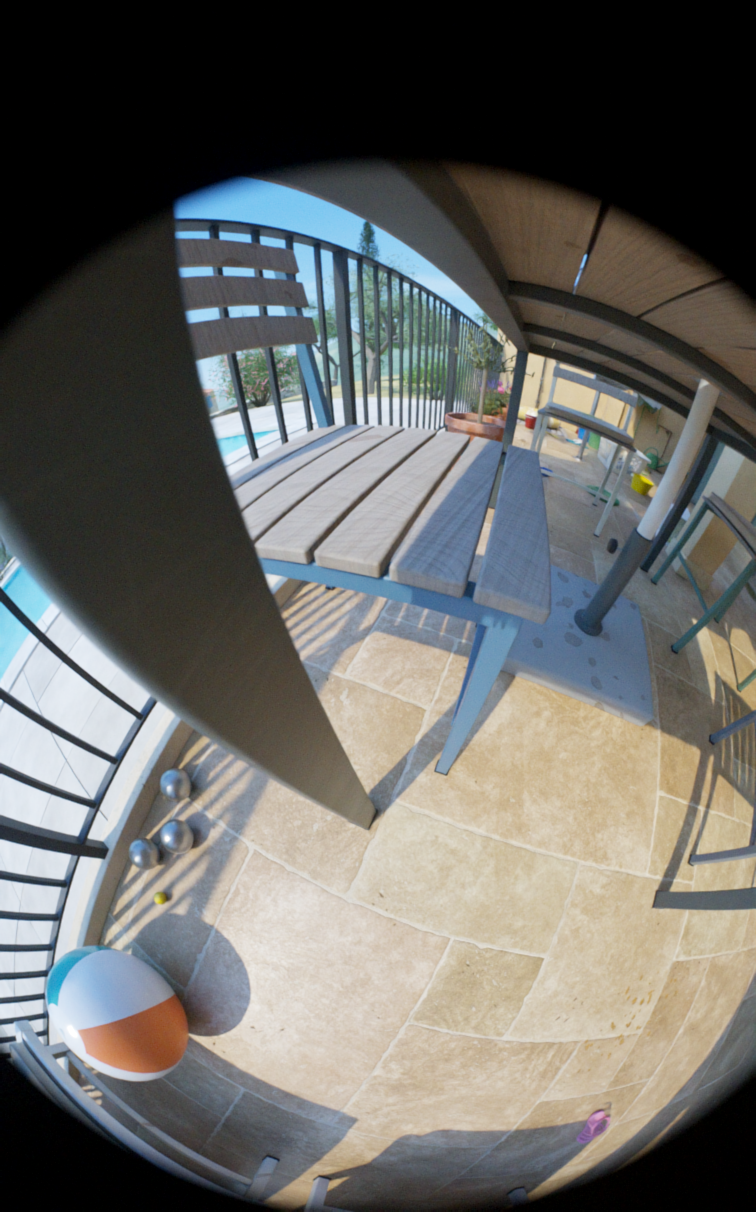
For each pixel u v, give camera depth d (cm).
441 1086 21.8
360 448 32.6
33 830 22.8
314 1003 33.8
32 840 21.7
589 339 21.7
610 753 57.1
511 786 55.0
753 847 23.7
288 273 13.2
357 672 68.4
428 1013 32.9
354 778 24.7
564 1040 24.8
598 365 40.7
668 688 65.2
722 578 102.8
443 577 18.2
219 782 55.6
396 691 65.9
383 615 77.1
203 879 45.2
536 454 34.8
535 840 49.4
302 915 43.3
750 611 90.4
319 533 21.1
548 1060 22.3
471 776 56.4
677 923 33.8
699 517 57.0
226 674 6.6
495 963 37.7
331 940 41.1
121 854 42.7
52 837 26.5
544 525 22.3
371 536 20.6
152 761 51.1
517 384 60.3
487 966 37.5
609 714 62.0
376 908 44.5
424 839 50.7
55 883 25.3
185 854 47.3
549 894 43.7
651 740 57.9
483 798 54.2
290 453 33.8
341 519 23.1
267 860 48.3
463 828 51.6
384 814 53.3
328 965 38.4
